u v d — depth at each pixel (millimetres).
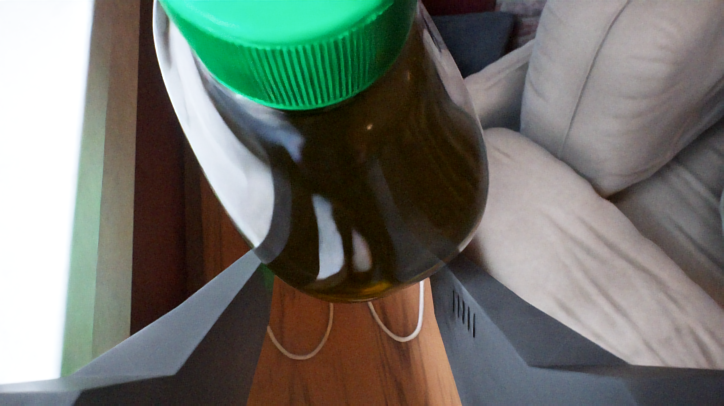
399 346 441
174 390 71
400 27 54
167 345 78
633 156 725
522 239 642
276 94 57
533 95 756
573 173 707
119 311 251
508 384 80
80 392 50
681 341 583
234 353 95
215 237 478
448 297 107
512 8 1324
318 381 423
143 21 441
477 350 92
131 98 319
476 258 669
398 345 441
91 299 167
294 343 436
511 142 749
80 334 156
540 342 78
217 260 467
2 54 193
